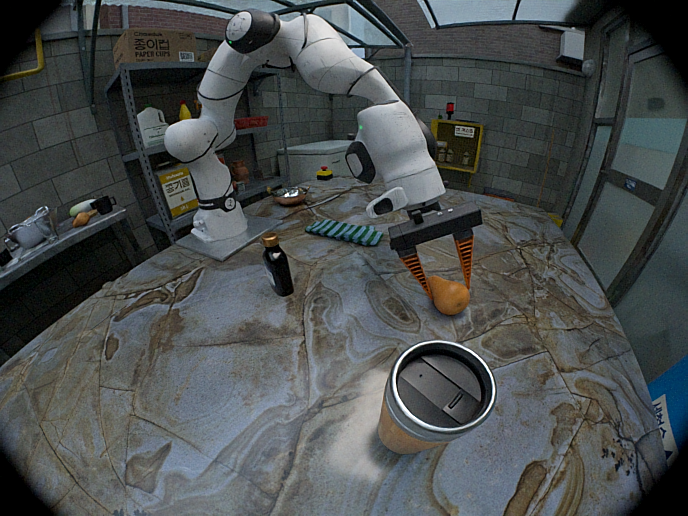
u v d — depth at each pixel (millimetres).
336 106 2997
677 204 534
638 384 204
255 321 415
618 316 1176
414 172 305
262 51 341
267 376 319
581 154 1628
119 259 1340
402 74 2336
